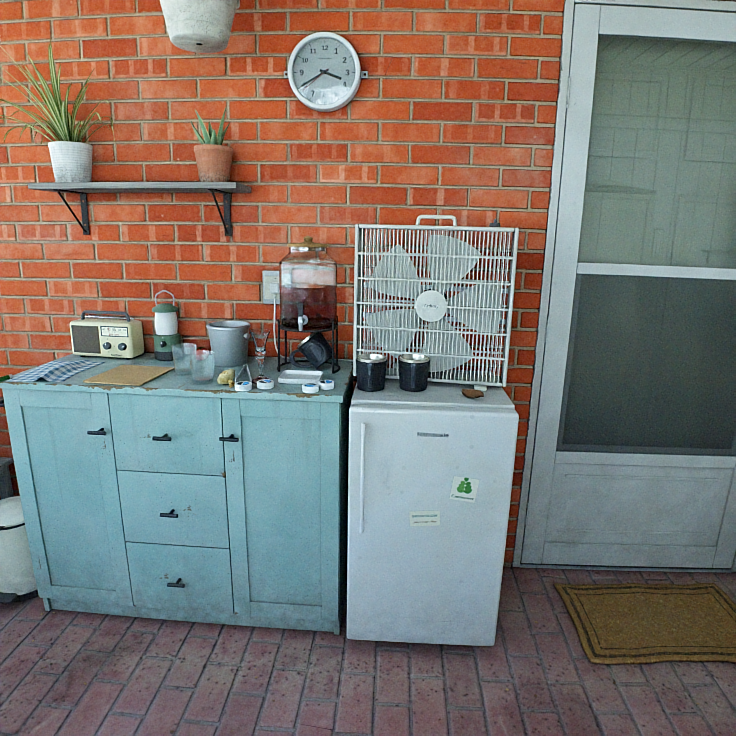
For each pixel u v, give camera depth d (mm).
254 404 1525
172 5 1284
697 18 1609
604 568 2110
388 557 1571
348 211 1815
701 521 2042
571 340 1891
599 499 2041
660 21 1619
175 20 1299
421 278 1708
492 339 1711
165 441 1569
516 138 1728
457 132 1734
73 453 1606
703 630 1747
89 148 1706
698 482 2003
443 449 1477
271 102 1741
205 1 1282
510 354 1907
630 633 1739
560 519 2070
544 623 1799
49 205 1862
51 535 1685
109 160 1812
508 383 1938
